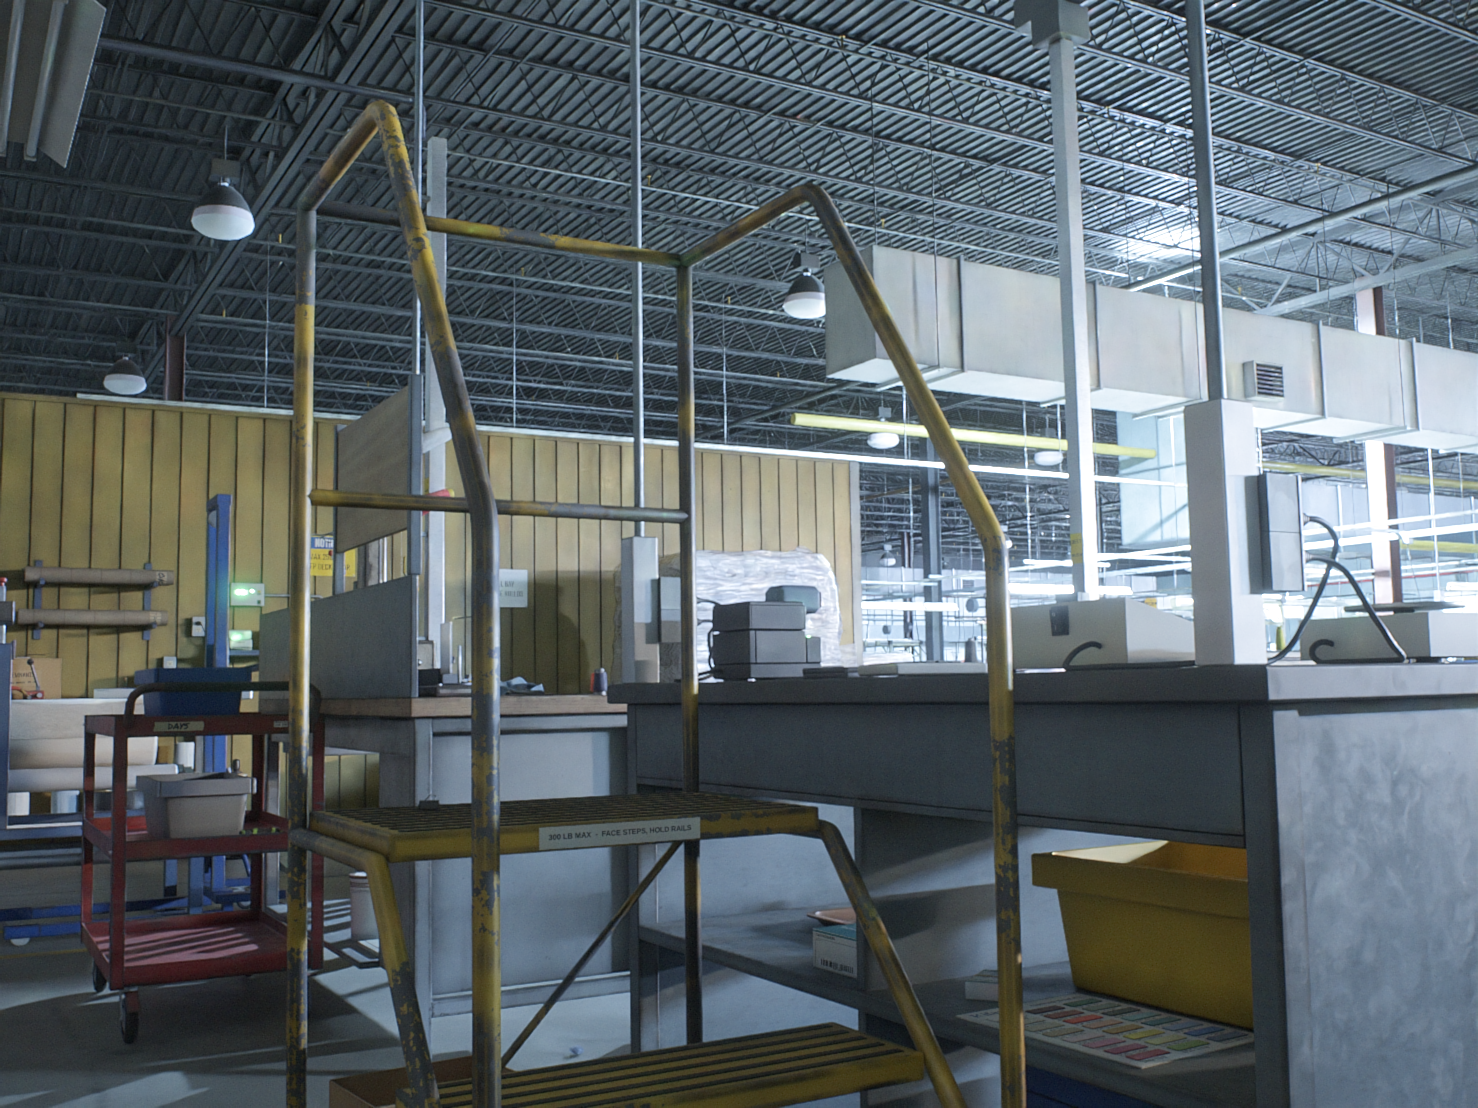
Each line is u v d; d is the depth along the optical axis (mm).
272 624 4787
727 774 2204
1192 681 1362
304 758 1763
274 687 3832
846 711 1926
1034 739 1598
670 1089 1398
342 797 8854
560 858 3618
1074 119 4766
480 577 1181
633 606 2475
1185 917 1696
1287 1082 1285
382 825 1548
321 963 3908
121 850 3679
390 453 3631
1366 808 1391
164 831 4005
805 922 2452
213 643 5919
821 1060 1504
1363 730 1400
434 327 1315
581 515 1988
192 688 3726
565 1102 1364
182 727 3787
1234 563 1346
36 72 4009
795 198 1831
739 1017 2554
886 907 1912
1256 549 1363
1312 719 1362
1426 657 1530
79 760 5429
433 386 5439
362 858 1460
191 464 8585
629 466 10088
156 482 8473
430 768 3424
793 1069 1465
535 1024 1886
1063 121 4745
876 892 1906
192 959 3966
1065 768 1553
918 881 1943
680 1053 1544
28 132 4435
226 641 5737
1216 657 1350
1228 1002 1646
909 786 1798
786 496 10732
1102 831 1500
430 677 3625
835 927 2070
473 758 1170
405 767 3641
